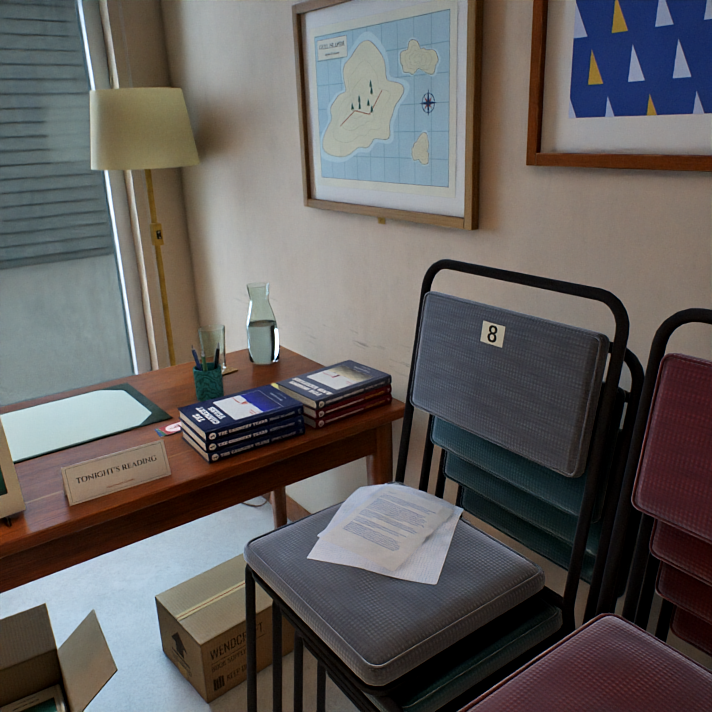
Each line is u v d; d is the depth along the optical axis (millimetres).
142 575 2356
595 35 1187
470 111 1432
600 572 1132
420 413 1833
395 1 1563
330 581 1083
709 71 1050
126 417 1732
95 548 1378
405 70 1583
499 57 1373
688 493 928
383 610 1023
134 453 1413
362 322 1962
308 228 2088
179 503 1463
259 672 1924
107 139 2295
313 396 1624
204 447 1488
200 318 2950
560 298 1378
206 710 1810
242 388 1897
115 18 2509
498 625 1070
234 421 1507
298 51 1890
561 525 1249
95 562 2438
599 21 1176
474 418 1233
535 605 1163
